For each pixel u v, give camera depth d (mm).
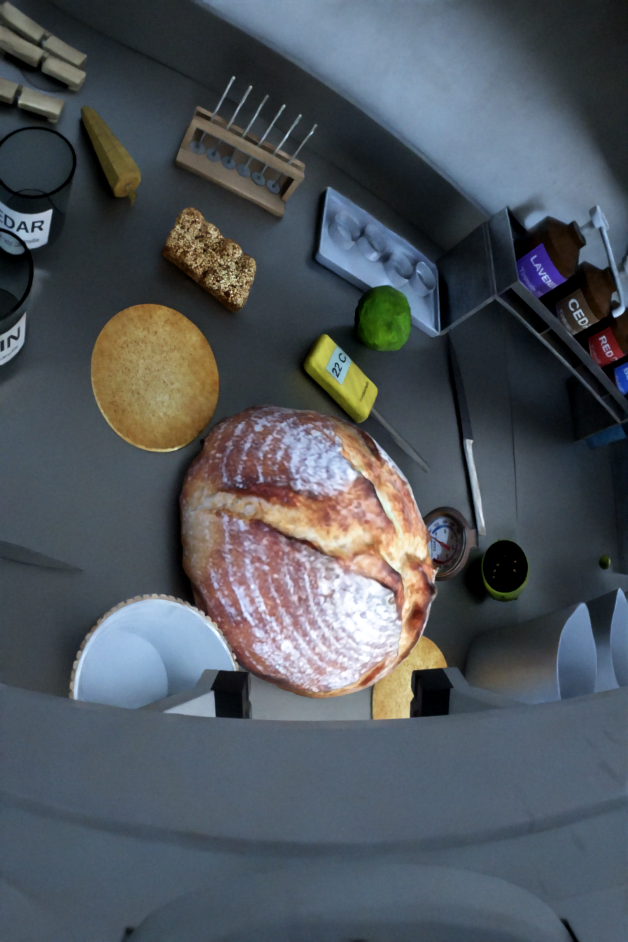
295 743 86
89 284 379
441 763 78
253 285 482
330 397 507
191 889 52
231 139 451
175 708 115
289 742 86
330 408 503
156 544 369
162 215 437
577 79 443
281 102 530
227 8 433
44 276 355
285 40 469
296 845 60
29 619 299
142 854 57
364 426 525
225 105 522
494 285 569
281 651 332
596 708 87
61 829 58
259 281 488
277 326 488
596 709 87
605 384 675
